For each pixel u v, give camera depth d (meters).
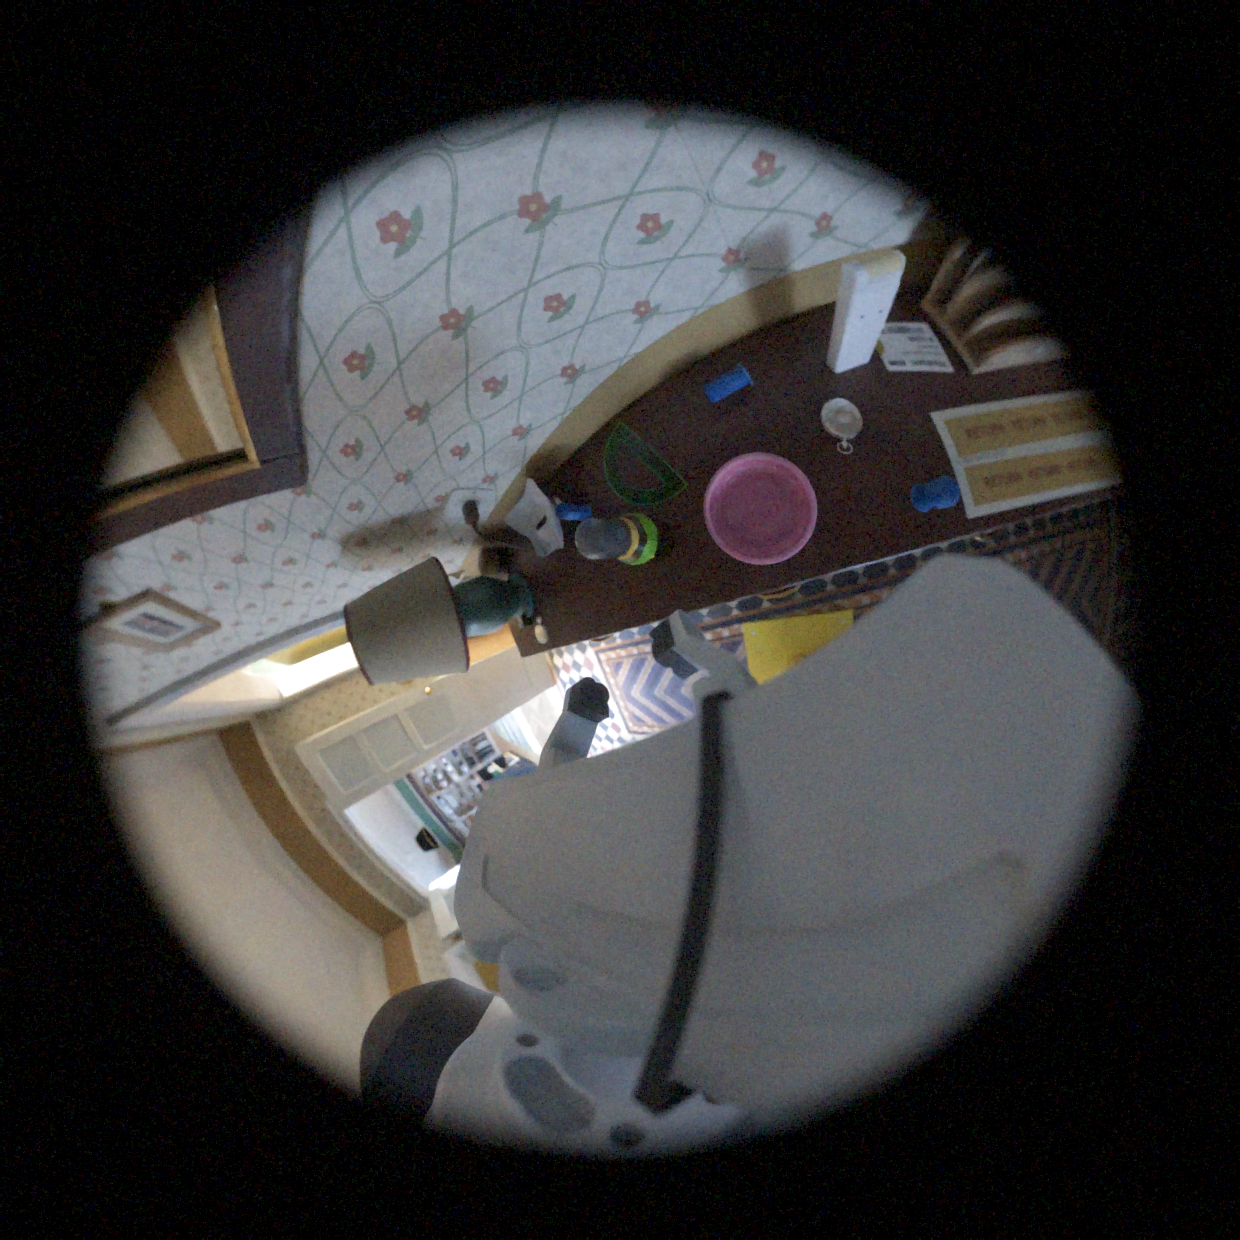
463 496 0.312
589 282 0.060
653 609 0.344
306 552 0.167
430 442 0.179
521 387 0.167
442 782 3.793
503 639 1.935
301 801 0.424
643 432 0.255
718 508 0.234
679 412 0.218
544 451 0.303
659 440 0.248
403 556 0.378
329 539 0.190
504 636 1.948
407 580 0.291
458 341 0.081
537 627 0.521
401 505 0.248
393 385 0.085
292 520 0.110
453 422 0.171
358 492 0.169
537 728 2.818
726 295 0.070
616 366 0.174
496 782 0.097
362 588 0.373
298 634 0.275
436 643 0.311
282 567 0.140
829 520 0.173
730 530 0.237
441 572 0.321
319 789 0.563
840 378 0.091
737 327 0.112
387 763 0.949
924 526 0.100
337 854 0.445
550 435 0.271
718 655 0.054
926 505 0.085
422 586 0.297
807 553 0.200
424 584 0.300
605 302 0.084
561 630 0.491
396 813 2.574
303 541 0.149
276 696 0.458
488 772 3.753
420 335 0.056
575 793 0.052
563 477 0.358
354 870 0.475
